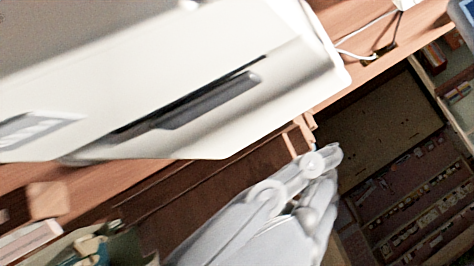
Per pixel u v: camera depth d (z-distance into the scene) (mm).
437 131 3484
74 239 1468
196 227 449
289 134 503
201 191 465
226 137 247
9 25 122
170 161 467
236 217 158
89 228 1460
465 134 1726
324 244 203
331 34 433
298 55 209
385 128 3552
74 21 123
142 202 459
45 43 120
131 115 164
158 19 127
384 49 607
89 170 377
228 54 167
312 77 248
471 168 3804
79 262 1459
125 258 1691
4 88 118
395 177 3767
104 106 149
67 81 128
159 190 464
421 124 3550
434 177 3558
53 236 346
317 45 217
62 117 139
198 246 145
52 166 338
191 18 134
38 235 344
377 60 613
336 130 3547
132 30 125
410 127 3541
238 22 152
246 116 237
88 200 431
